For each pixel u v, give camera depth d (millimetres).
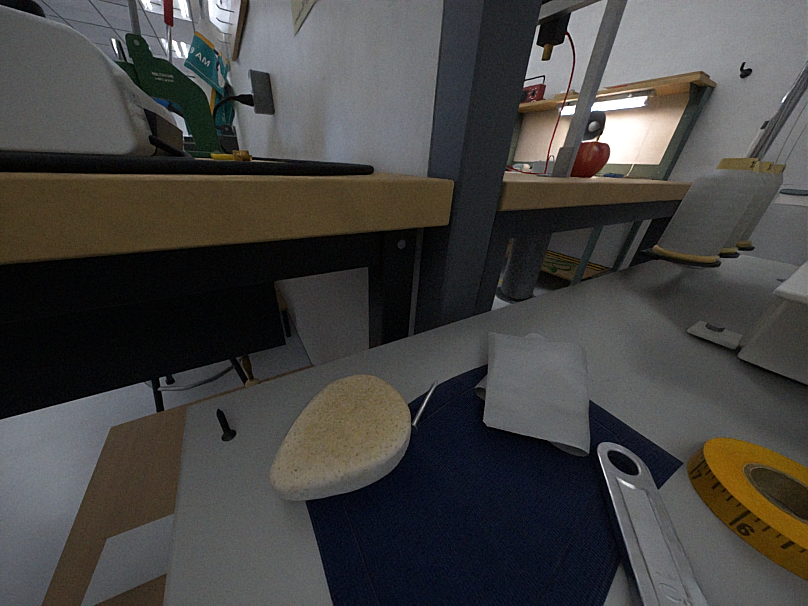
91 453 893
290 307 1578
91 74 169
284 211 176
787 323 214
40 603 595
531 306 330
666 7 1711
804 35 1347
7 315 159
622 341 270
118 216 137
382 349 242
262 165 173
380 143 336
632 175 1993
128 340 251
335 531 121
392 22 269
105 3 3783
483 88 209
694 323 309
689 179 1782
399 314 313
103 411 1037
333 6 365
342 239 244
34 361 224
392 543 118
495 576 110
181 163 149
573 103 2061
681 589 104
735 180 285
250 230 170
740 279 453
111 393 1115
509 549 118
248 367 828
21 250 126
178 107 1132
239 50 1165
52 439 930
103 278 173
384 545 118
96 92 173
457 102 221
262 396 188
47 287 162
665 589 103
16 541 687
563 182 314
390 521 125
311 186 177
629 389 210
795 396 211
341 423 143
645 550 114
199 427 165
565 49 2220
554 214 390
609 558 117
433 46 230
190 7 3766
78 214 130
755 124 1522
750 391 214
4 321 159
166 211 146
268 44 712
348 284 563
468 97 210
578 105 454
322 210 188
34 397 235
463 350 245
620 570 114
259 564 111
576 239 2456
